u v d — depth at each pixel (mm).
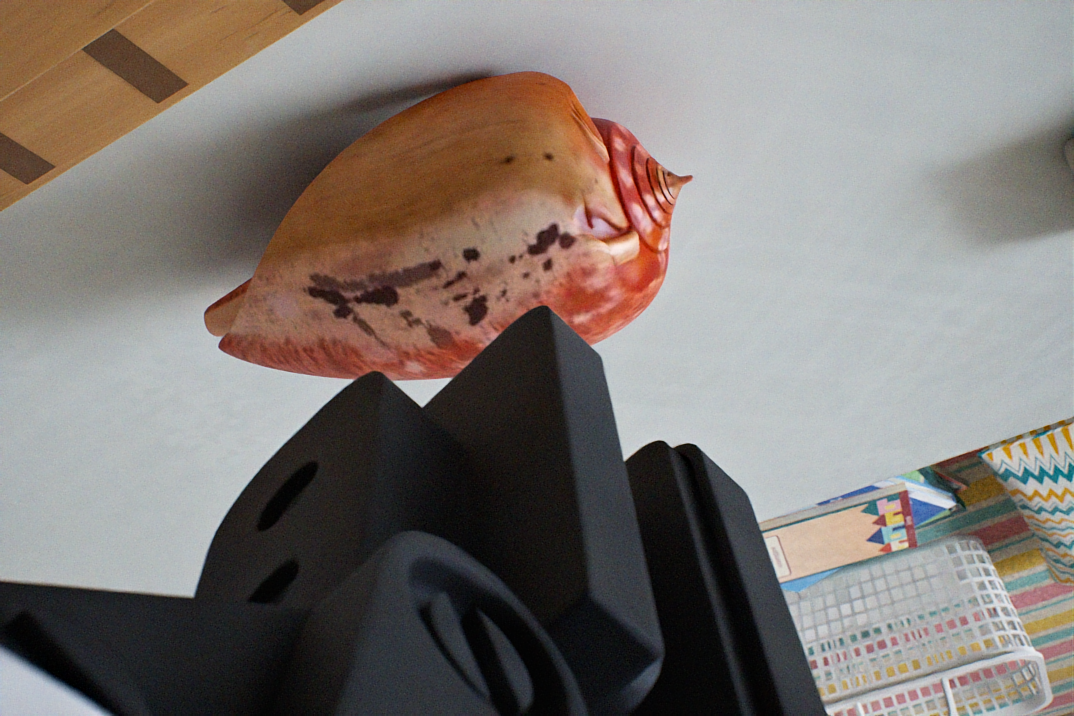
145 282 191
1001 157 200
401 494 85
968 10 176
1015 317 235
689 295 215
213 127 171
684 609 92
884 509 1587
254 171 178
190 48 148
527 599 76
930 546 1777
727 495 106
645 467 110
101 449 221
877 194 203
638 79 176
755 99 182
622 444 247
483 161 161
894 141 194
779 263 212
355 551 78
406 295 165
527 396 97
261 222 185
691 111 182
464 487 94
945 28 178
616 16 167
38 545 241
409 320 166
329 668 57
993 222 213
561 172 160
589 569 74
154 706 55
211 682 59
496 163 160
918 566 1769
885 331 232
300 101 170
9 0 133
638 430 244
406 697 57
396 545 66
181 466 229
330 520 84
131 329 199
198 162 175
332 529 83
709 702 83
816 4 171
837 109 187
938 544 1775
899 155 196
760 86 181
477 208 160
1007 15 178
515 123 162
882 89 185
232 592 89
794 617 1789
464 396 106
